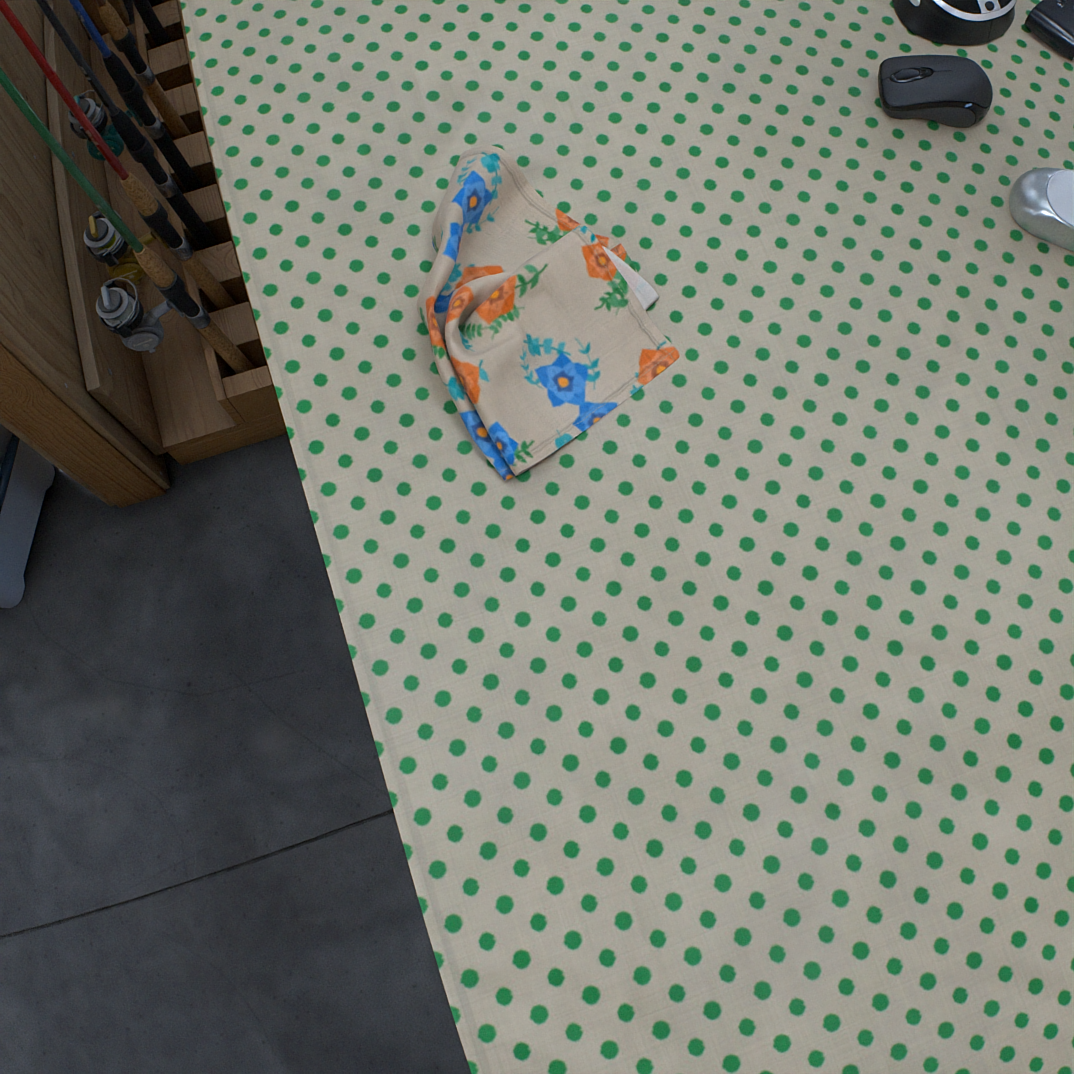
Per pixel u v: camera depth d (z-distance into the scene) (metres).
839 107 0.742
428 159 0.716
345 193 0.705
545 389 0.655
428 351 0.669
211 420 1.465
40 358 1.106
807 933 0.563
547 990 0.550
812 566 0.630
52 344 1.162
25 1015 1.267
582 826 0.577
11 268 1.081
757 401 0.665
